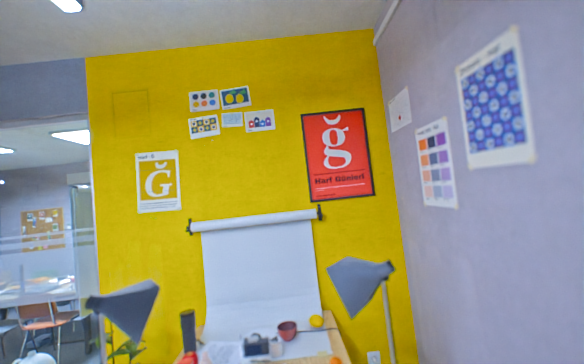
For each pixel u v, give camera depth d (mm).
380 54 1888
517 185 877
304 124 1899
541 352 856
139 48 1895
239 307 1789
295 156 1897
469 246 1152
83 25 1610
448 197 1264
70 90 1912
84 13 1517
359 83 1937
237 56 1941
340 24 1877
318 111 1920
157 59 1934
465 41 1041
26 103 1903
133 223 1855
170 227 1855
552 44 718
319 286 1839
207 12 1616
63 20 1552
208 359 1194
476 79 1004
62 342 3436
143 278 1831
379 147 1907
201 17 1653
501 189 945
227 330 1673
